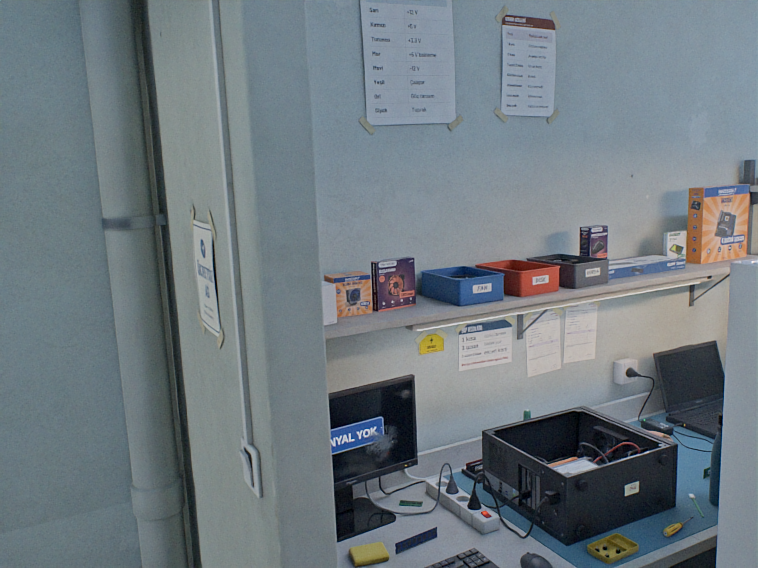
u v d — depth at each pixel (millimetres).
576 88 2251
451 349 2157
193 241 1358
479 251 2157
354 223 1940
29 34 1508
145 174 1548
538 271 1971
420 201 2032
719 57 2551
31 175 1547
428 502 1991
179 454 1793
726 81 2587
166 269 1676
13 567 1641
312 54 1816
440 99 2013
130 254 1540
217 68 1046
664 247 2401
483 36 2057
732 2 2544
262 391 1076
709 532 1771
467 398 2213
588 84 2273
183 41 1257
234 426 1262
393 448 1946
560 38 2193
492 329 2221
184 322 1557
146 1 1507
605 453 1965
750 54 2630
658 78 2419
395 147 1968
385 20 1897
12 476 1612
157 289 1596
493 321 2218
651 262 2265
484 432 2006
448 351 2153
